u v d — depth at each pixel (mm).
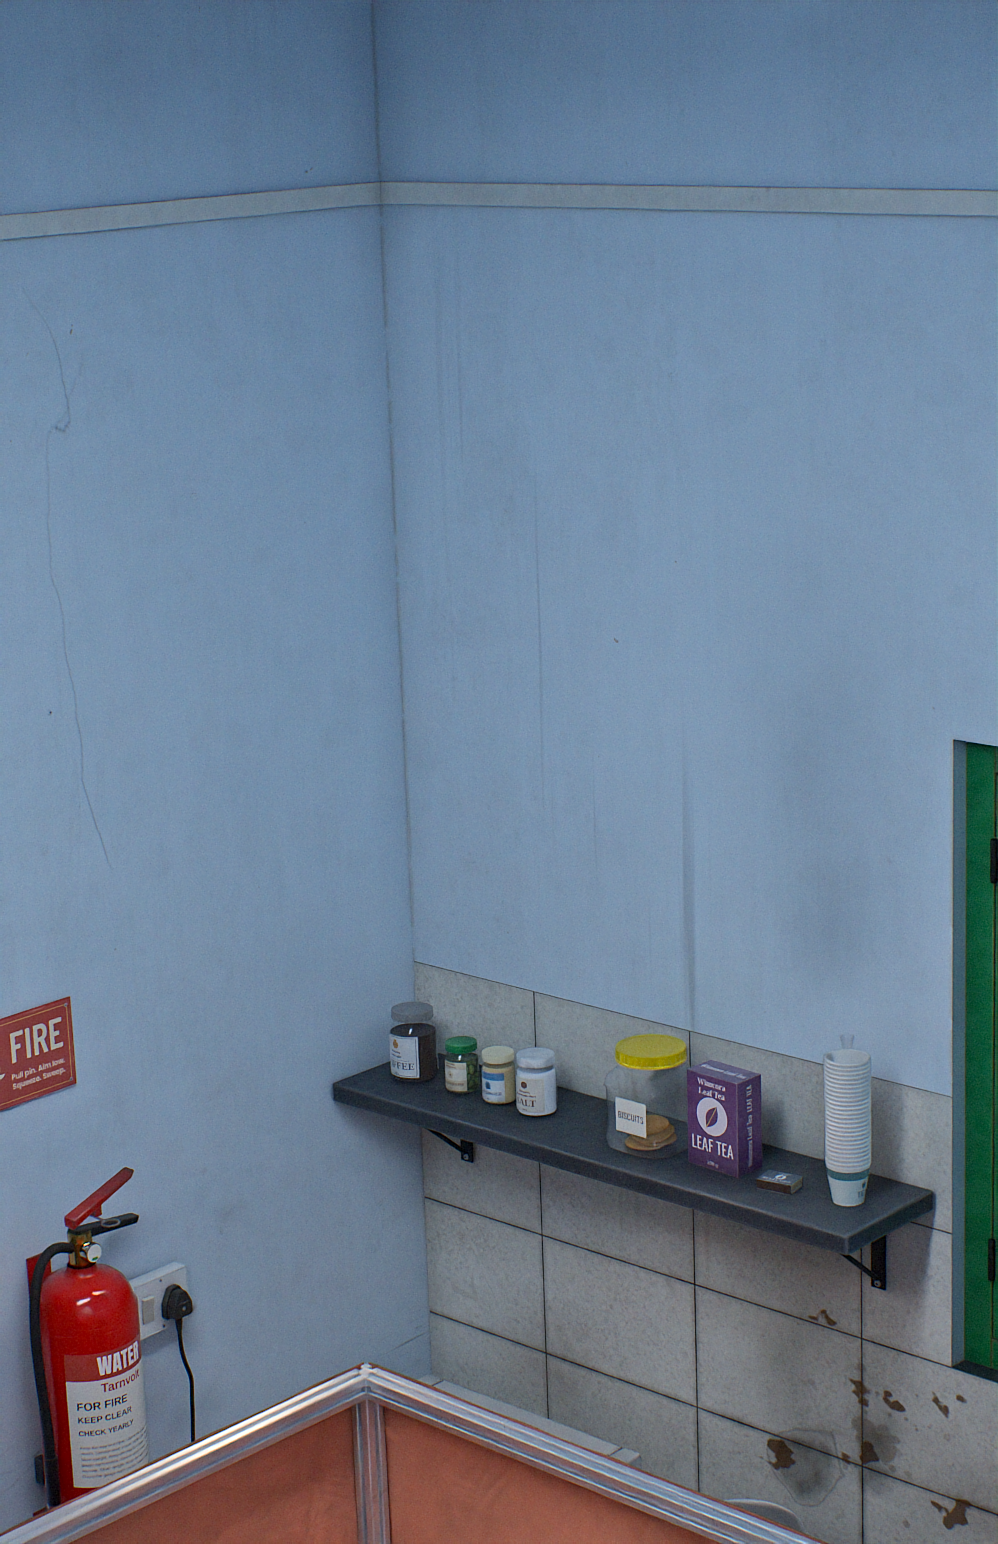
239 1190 4450
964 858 3942
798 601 4005
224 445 4215
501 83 4169
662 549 4147
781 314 3925
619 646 4238
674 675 4180
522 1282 4648
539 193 4145
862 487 3895
